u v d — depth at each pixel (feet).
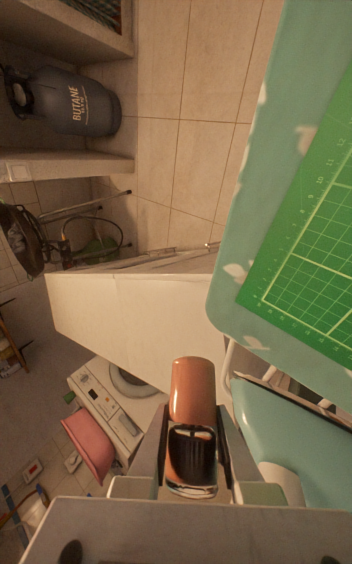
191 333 1.481
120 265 3.262
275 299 0.531
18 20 2.746
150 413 3.892
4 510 3.840
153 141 4.005
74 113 3.475
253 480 0.265
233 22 2.585
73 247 6.315
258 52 2.544
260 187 0.460
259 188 0.462
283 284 0.503
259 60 2.566
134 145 4.342
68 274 2.933
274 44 0.362
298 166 0.403
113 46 3.254
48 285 3.703
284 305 0.522
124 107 4.133
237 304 0.624
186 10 2.850
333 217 0.392
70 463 4.360
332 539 0.175
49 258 3.900
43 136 4.564
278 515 0.191
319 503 0.494
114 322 2.240
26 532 3.637
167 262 2.476
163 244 4.936
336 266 0.419
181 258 2.766
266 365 1.893
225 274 0.610
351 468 0.518
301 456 0.556
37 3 2.416
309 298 0.477
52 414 5.186
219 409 0.386
